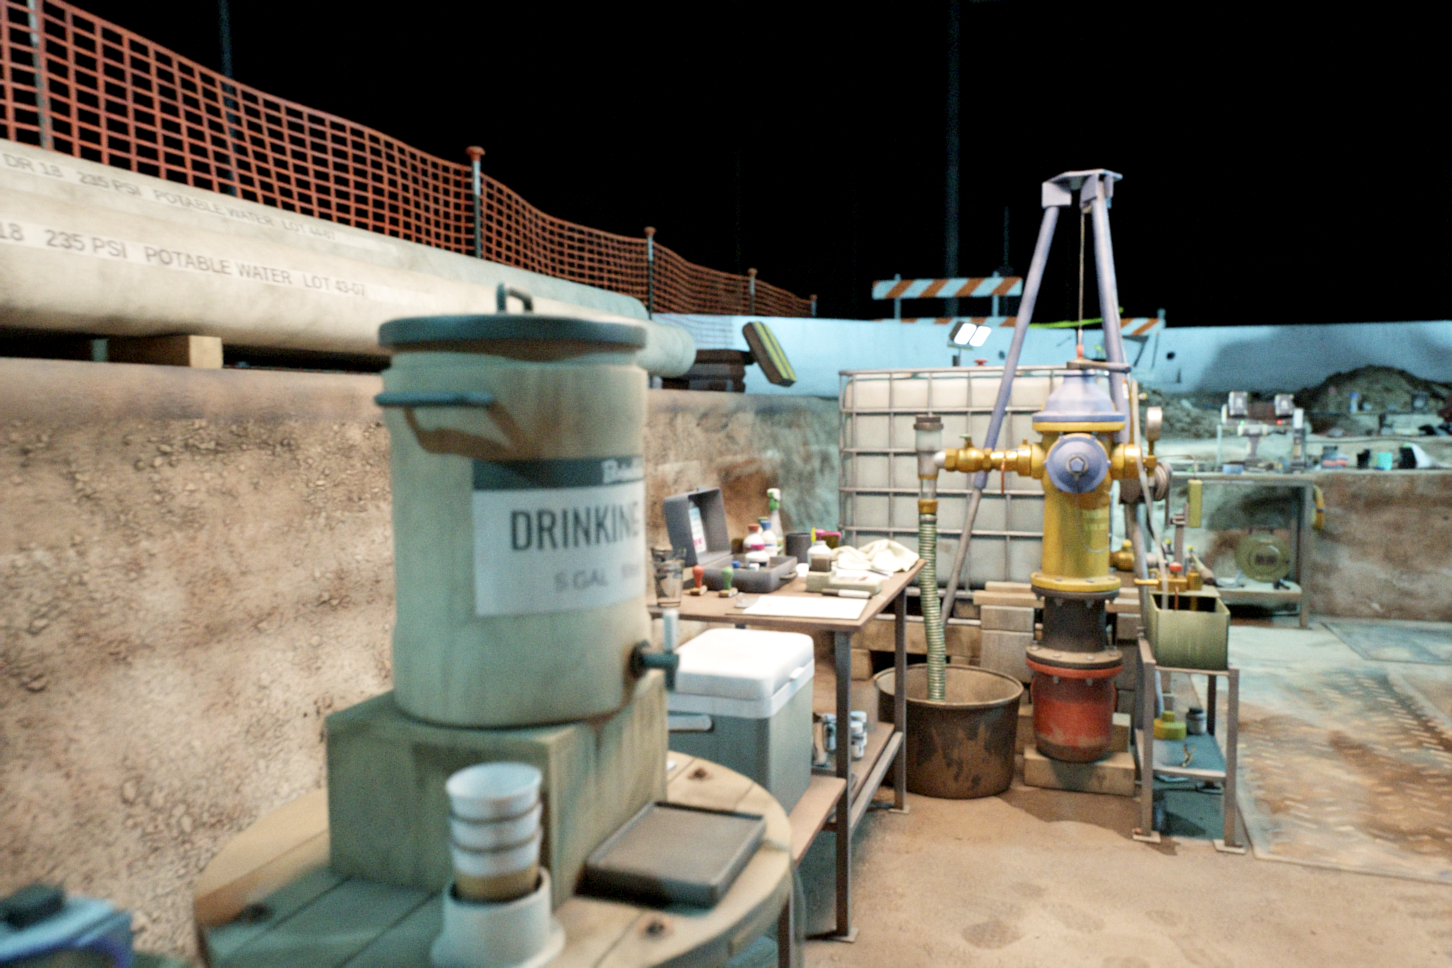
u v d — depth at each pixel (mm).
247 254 2486
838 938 2326
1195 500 3148
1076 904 2490
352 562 2393
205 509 2004
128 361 2400
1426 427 8266
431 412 1076
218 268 2380
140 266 2184
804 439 6307
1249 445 5729
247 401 2090
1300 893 2538
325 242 3396
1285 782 3275
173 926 1693
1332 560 5909
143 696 1793
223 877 1166
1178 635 2809
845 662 2280
